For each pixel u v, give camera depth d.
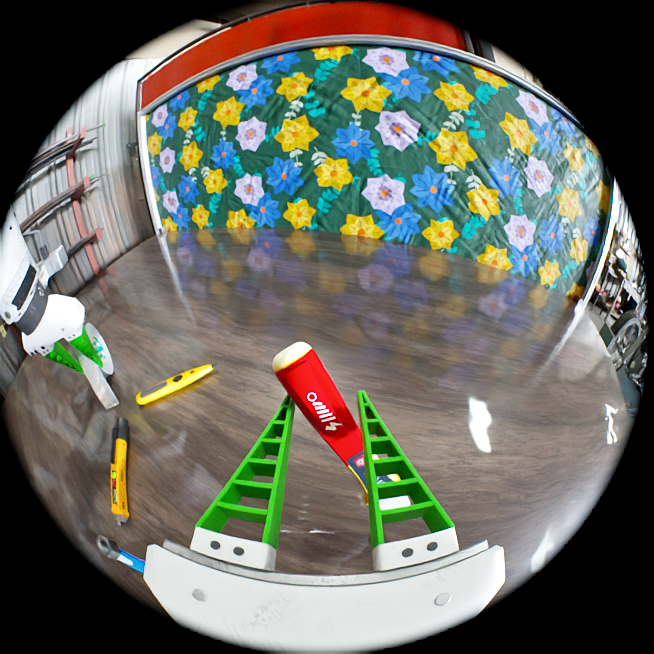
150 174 0.690
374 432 0.122
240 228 0.768
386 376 0.305
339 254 0.574
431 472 0.202
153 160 0.640
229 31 0.246
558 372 0.269
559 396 0.232
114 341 0.356
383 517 0.069
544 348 0.318
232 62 0.309
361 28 0.232
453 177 0.457
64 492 0.100
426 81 0.285
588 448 0.131
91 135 0.529
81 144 0.440
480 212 0.487
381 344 0.349
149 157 0.630
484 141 0.344
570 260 0.400
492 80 0.179
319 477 0.210
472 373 0.297
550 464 0.155
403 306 0.416
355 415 0.265
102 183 0.884
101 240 1.090
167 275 0.541
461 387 0.282
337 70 0.331
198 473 0.203
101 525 0.100
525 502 0.133
